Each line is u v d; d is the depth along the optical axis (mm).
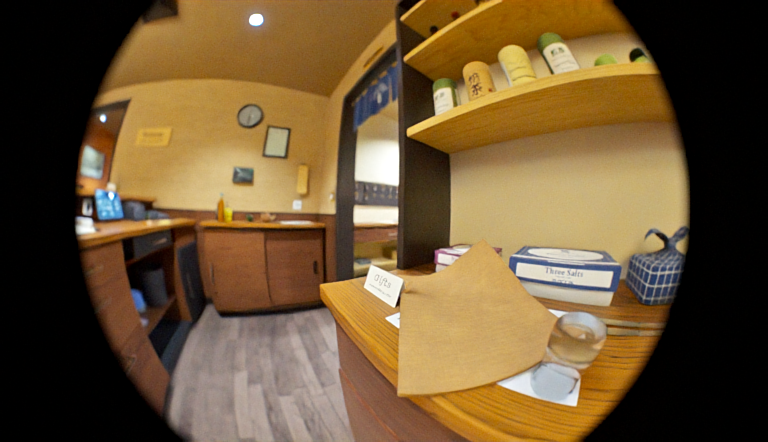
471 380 85
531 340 107
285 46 985
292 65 1247
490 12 196
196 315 732
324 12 726
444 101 387
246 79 1250
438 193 494
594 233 192
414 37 482
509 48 219
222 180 1248
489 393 68
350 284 317
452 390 80
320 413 430
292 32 853
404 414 116
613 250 144
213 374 387
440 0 321
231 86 1189
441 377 96
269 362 701
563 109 182
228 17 451
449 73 464
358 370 211
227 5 341
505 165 388
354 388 243
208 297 1060
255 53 950
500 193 401
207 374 358
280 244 1370
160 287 443
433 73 477
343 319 206
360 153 2179
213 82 1039
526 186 341
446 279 319
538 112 222
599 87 86
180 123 878
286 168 1649
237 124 1302
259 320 1127
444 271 340
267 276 1276
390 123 2483
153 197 733
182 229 796
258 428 210
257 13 549
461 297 244
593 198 198
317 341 1043
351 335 186
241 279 1114
